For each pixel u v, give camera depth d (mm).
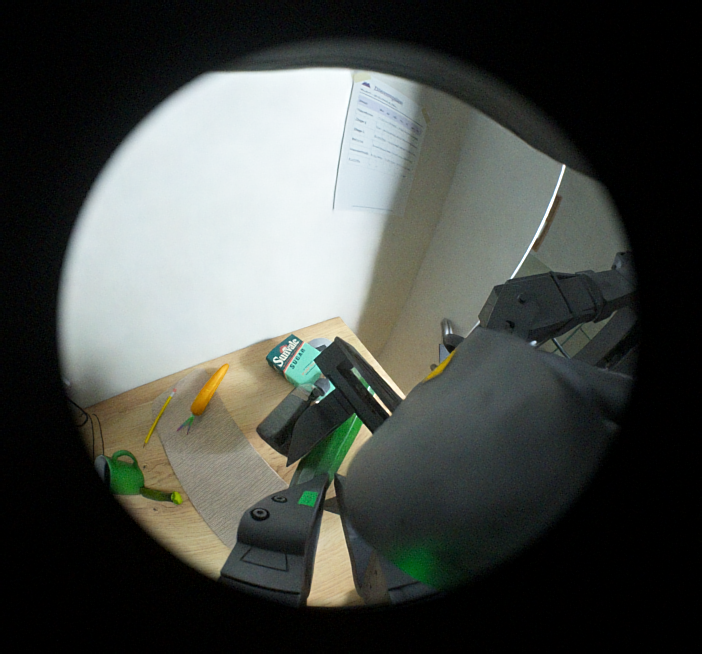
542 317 65
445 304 562
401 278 584
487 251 372
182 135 63
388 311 702
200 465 174
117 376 163
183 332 257
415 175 301
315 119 139
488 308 101
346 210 299
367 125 173
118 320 136
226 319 311
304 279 367
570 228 586
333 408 97
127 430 135
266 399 312
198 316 263
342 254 376
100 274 79
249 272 280
